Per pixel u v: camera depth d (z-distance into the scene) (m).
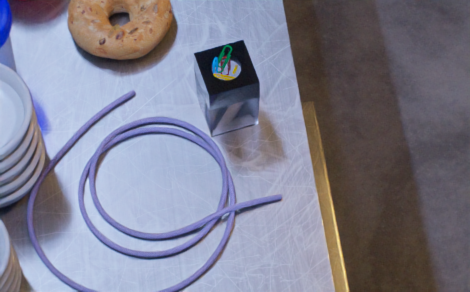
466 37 2.084
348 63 2.061
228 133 1.027
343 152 1.981
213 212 0.992
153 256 0.971
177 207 0.995
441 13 2.108
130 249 0.973
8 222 0.989
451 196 1.944
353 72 2.052
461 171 1.964
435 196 1.944
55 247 0.978
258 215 0.991
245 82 0.970
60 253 0.976
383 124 2.005
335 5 2.116
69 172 1.010
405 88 2.037
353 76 2.049
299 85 2.041
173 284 0.963
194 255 0.975
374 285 1.873
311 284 0.963
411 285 1.873
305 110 1.153
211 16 1.082
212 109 0.983
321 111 2.017
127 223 0.988
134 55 1.050
